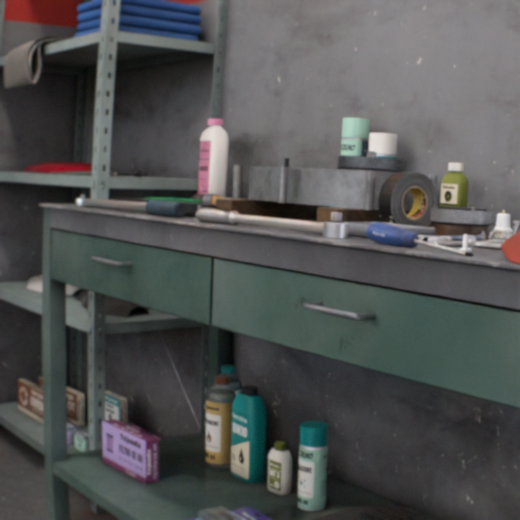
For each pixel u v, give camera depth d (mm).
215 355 2591
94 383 2436
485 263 1184
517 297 1160
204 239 1663
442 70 2017
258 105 2505
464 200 1900
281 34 2424
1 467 2771
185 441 2526
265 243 1531
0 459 2848
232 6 2586
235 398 2251
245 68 2545
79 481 2120
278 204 1997
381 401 2195
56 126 3237
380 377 2194
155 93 2907
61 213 2117
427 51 2047
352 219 1697
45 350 2221
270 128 2468
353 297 1384
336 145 2278
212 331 2597
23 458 2886
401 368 1316
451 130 2006
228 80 2606
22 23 3078
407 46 2091
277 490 2150
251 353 2565
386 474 2192
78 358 3382
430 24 2037
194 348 2779
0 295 2950
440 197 2037
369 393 2224
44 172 2895
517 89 1871
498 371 1189
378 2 2153
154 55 2877
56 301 2205
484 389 1207
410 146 2096
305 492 2050
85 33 2527
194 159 2744
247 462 2210
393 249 1304
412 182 1670
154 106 2913
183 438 2554
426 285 1272
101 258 1903
